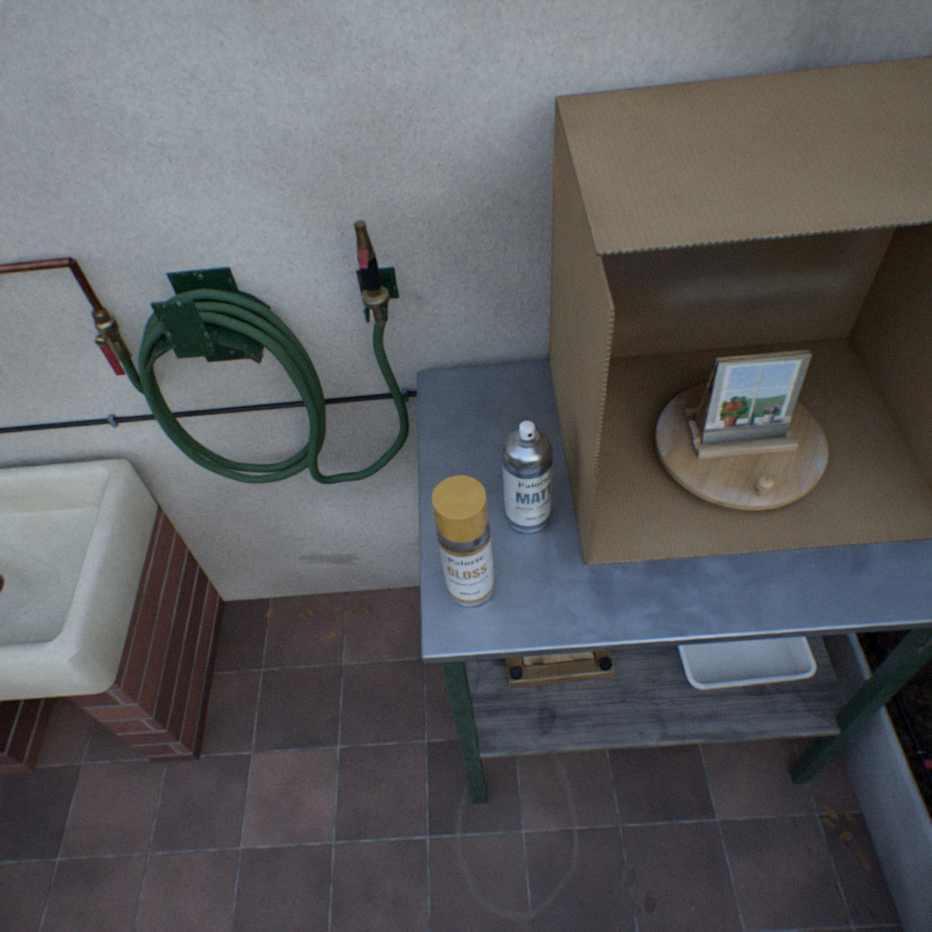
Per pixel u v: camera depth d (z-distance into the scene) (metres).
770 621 0.971
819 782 1.585
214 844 1.618
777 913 1.449
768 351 1.260
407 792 1.648
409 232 1.129
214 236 1.123
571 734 1.380
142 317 1.237
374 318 1.180
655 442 1.127
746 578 1.011
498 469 1.163
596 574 1.036
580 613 1.002
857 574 1.000
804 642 1.400
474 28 0.909
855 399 1.179
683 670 1.434
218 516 1.686
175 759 1.721
